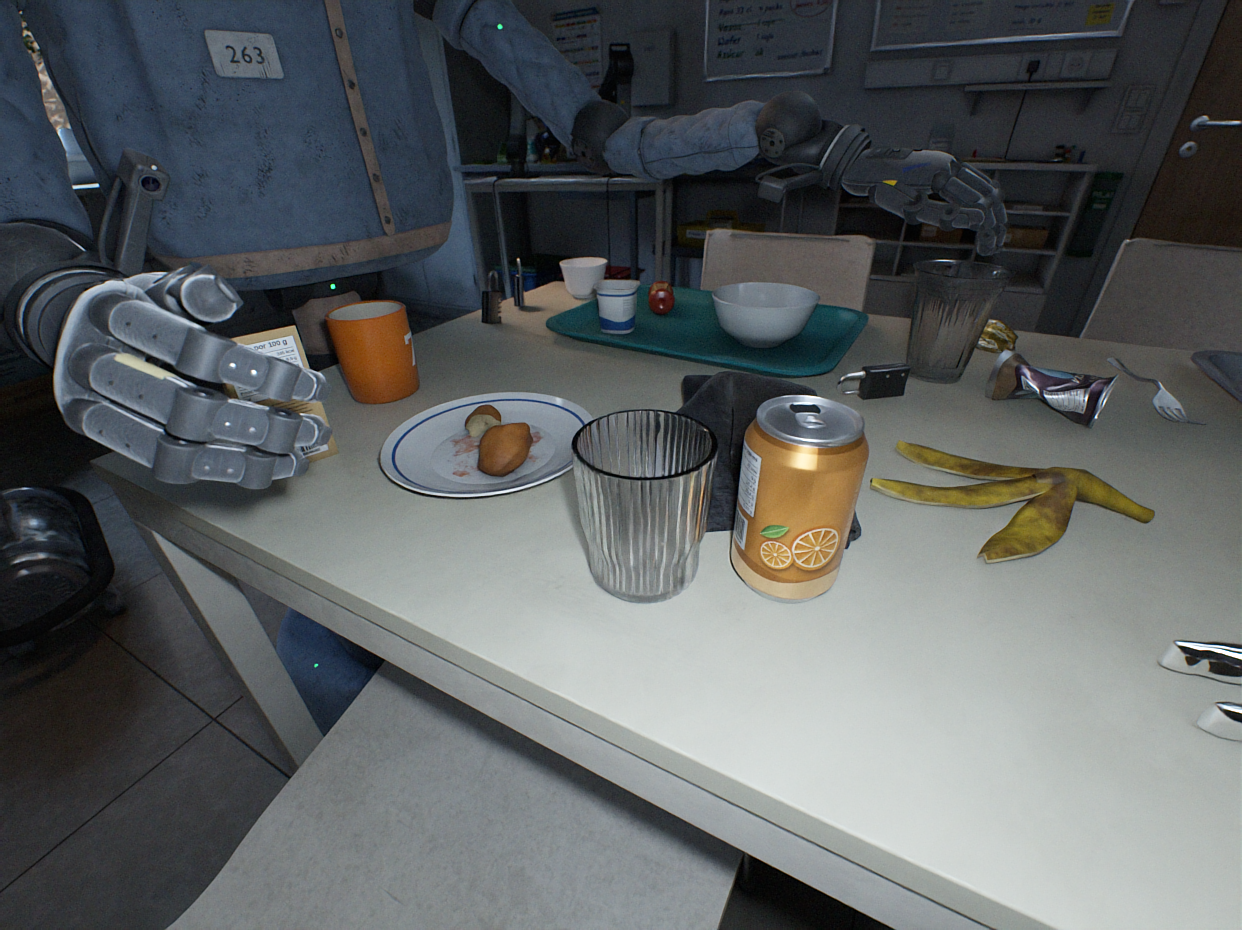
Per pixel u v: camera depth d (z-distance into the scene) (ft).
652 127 2.259
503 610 1.062
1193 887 0.635
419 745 1.862
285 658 3.244
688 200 9.163
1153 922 0.608
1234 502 1.309
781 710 0.862
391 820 1.677
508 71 2.392
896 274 7.724
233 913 1.470
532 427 1.703
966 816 0.717
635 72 8.666
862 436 0.903
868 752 0.799
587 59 9.167
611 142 2.369
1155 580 1.087
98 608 4.381
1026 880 0.651
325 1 1.914
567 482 1.457
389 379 1.879
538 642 0.992
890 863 0.697
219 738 3.380
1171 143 6.428
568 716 0.919
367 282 2.652
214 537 1.372
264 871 1.554
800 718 0.849
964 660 0.934
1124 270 3.464
